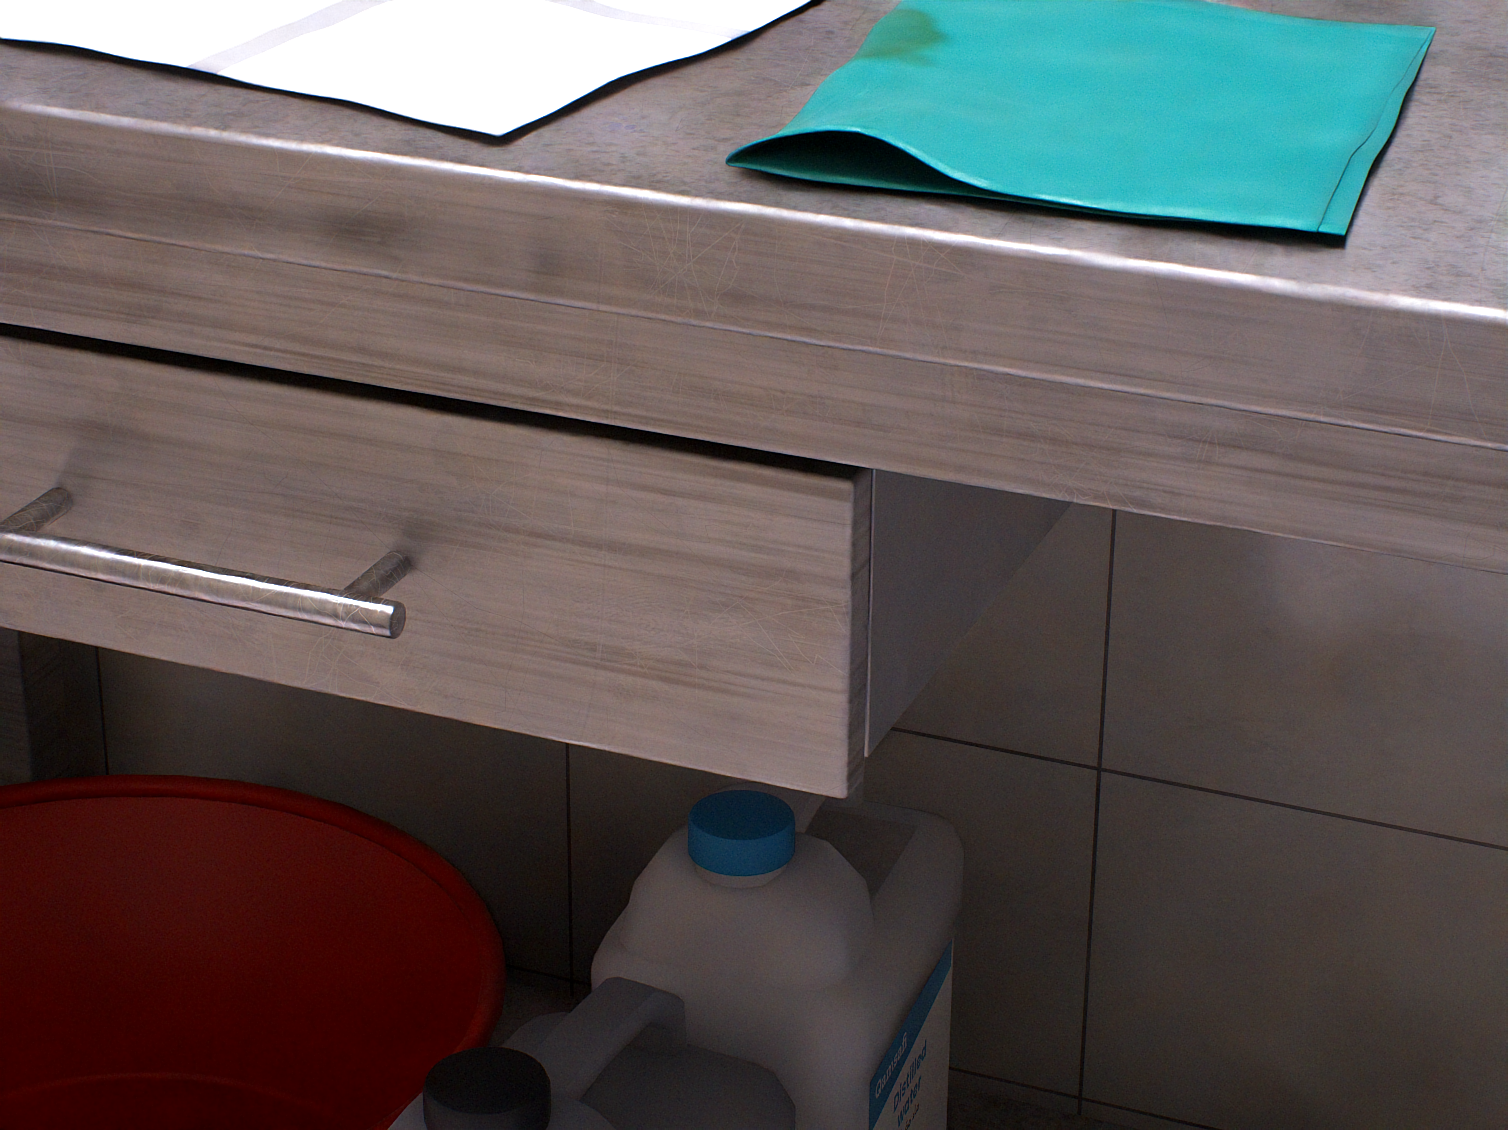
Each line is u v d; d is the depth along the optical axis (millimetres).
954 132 978
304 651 1103
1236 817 1669
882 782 1742
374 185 989
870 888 1497
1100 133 991
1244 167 966
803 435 997
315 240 1005
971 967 1767
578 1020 1318
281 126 1010
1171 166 964
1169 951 1715
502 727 1084
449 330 1032
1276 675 1629
